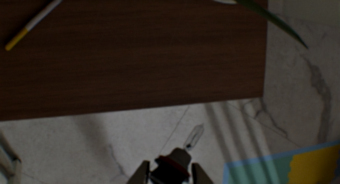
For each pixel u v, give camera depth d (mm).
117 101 487
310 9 1165
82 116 1220
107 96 480
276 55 1388
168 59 492
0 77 427
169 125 1331
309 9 1171
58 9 427
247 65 532
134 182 232
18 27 417
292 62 1422
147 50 479
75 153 1249
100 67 466
